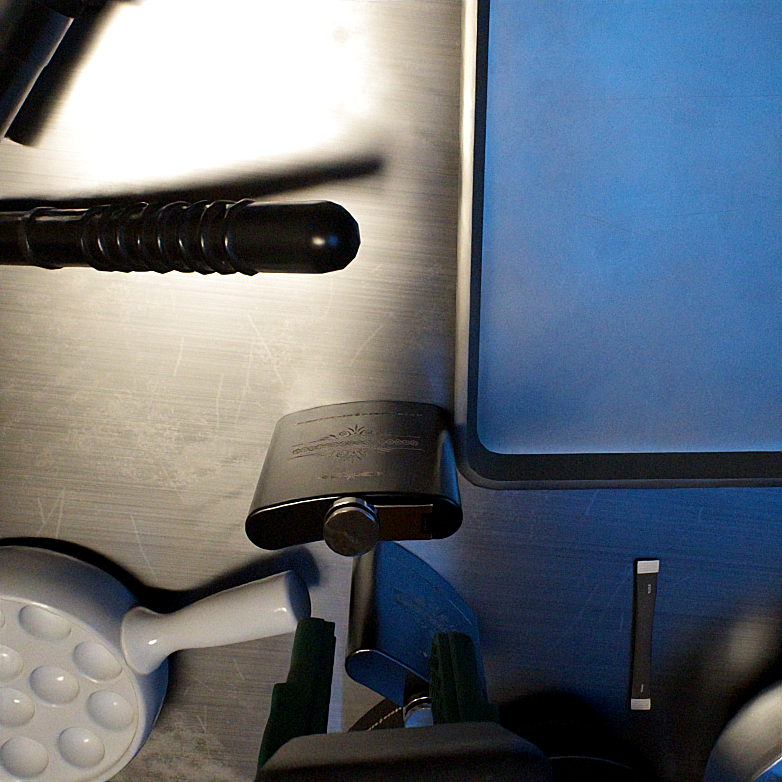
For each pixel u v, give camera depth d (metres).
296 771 0.060
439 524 0.341
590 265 0.391
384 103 0.364
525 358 0.411
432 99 0.363
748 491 0.444
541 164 0.372
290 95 0.363
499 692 0.504
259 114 0.366
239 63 0.358
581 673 0.497
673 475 0.420
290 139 0.371
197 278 0.398
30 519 0.455
